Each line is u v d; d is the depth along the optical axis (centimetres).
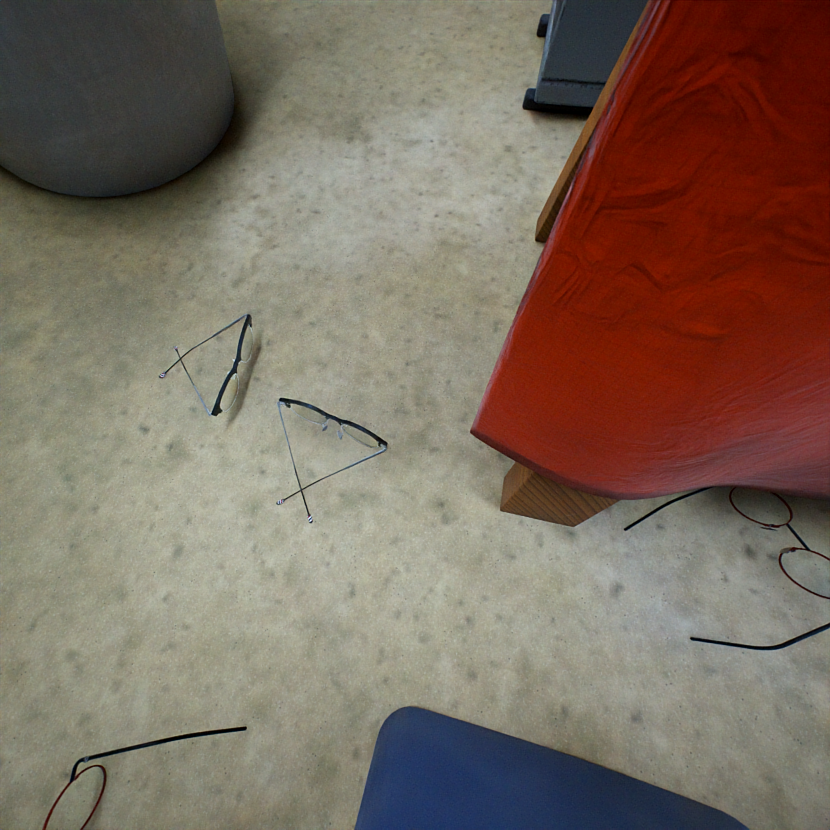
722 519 40.2
